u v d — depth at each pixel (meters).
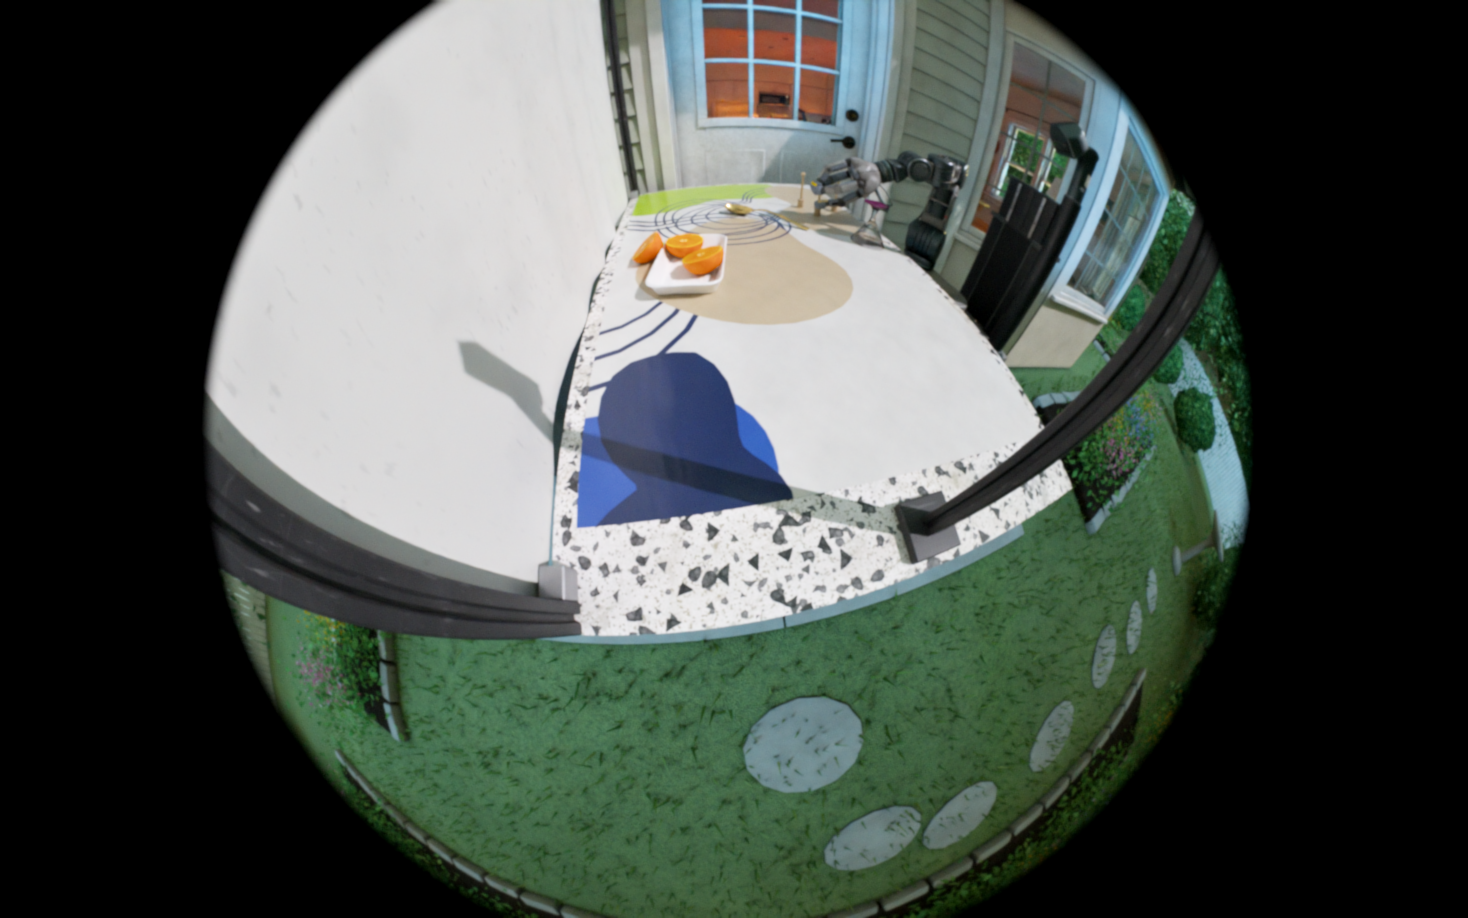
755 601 0.225
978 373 0.353
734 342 0.376
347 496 0.058
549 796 0.427
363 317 0.065
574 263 0.381
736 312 0.410
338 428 0.055
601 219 0.519
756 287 0.445
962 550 0.232
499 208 0.180
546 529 0.249
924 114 0.562
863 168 0.450
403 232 0.081
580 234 0.405
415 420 0.111
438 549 0.115
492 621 0.114
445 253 0.131
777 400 0.327
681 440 0.304
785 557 0.243
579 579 0.233
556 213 0.301
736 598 0.227
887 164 0.438
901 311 0.421
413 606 0.069
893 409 0.319
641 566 0.241
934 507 0.246
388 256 0.074
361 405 0.070
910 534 0.235
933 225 0.615
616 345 0.382
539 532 0.236
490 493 0.178
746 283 0.452
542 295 0.293
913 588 0.859
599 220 0.509
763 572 0.238
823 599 0.223
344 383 0.058
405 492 0.098
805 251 0.522
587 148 0.377
